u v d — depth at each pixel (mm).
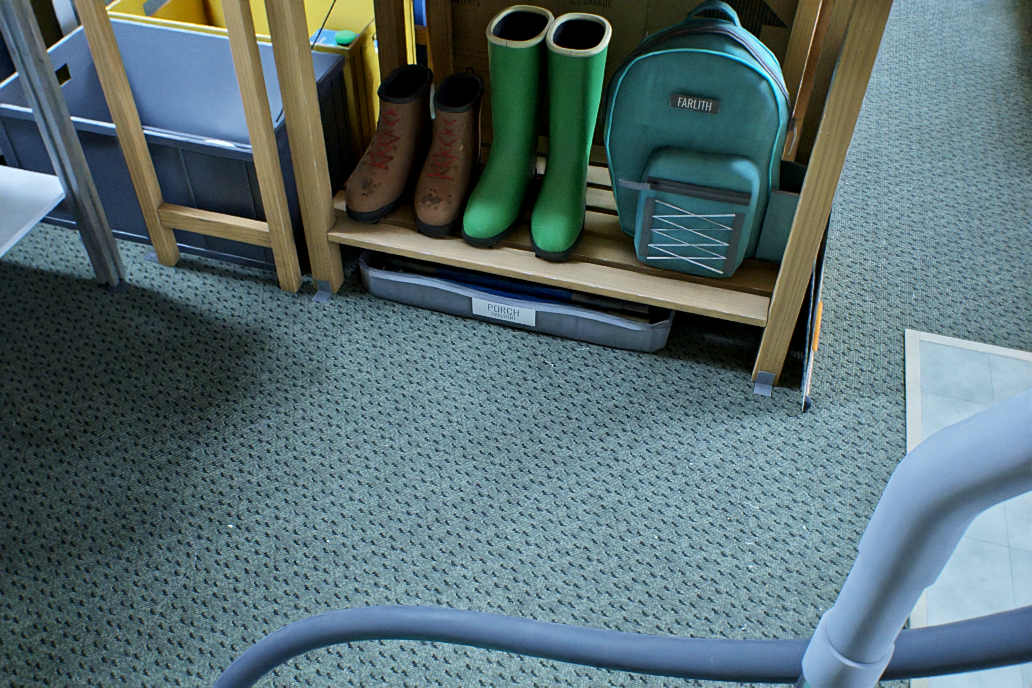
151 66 2093
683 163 1500
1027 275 1897
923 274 1895
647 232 1598
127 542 1419
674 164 1503
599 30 1641
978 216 2038
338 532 1437
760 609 1352
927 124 2307
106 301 1806
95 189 1689
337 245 1788
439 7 1929
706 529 1449
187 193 1799
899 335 1766
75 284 1840
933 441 404
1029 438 369
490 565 1398
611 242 1718
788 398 1647
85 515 1453
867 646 478
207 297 1818
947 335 1768
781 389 1663
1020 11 2766
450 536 1434
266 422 1593
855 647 482
